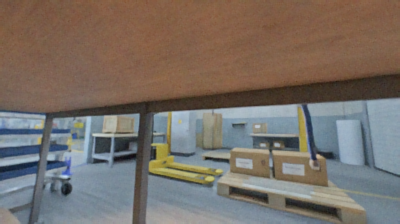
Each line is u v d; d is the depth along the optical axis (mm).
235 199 1421
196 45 194
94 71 287
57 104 701
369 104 2772
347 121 3101
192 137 3774
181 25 157
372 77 298
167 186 1721
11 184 1722
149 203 1324
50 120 1115
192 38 179
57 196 1436
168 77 315
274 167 1685
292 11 137
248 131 4922
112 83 362
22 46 202
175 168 2515
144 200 569
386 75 288
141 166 566
